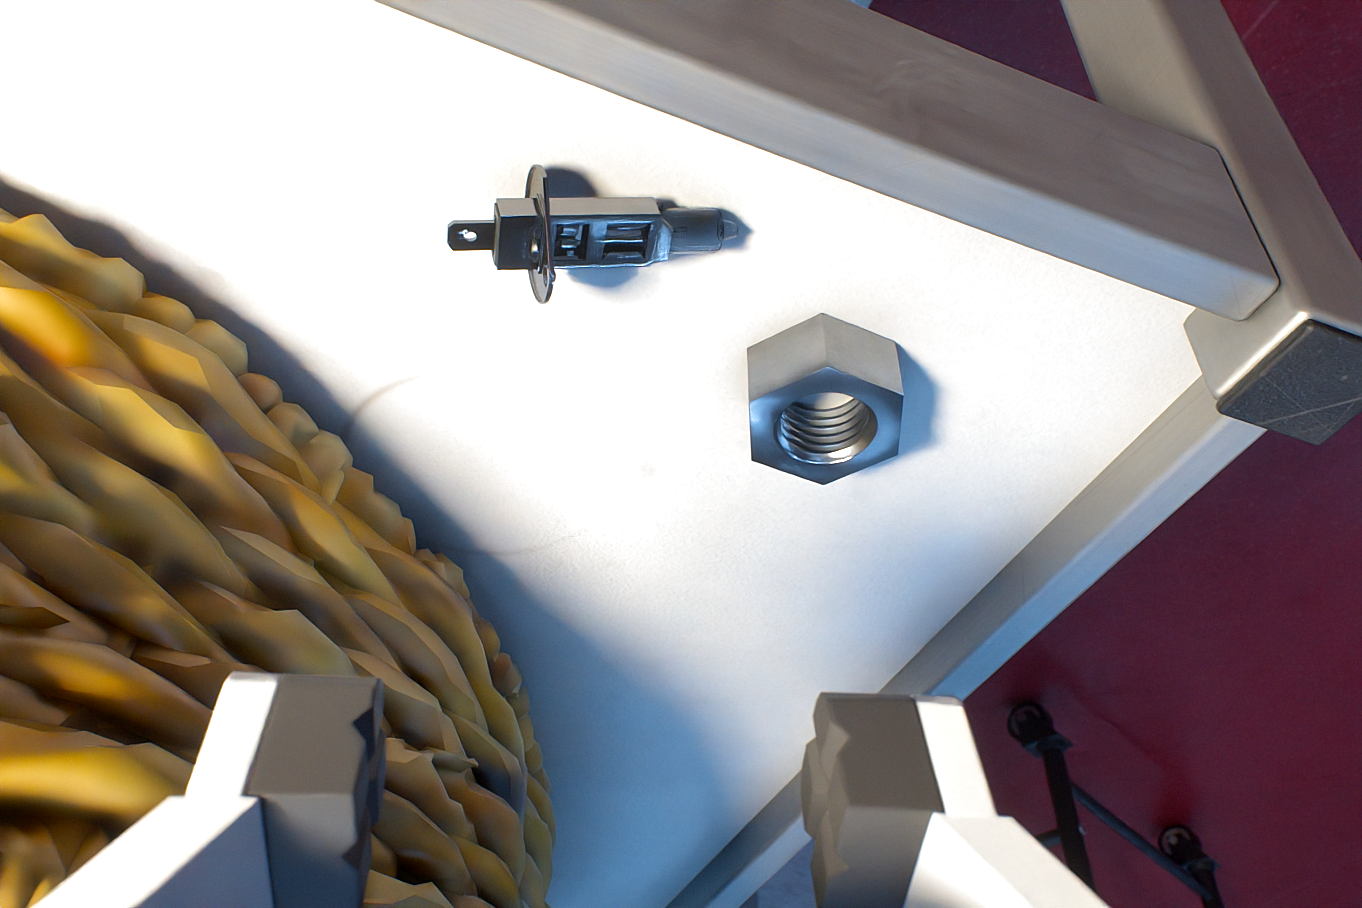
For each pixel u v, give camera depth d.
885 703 0.136
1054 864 0.120
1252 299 0.241
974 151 0.224
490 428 0.286
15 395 0.214
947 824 0.123
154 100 0.226
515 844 0.303
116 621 0.217
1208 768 2.069
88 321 0.227
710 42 0.211
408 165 0.236
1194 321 0.260
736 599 0.333
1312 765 2.057
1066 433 0.287
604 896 0.461
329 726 0.126
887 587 0.329
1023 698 1.925
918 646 0.348
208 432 0.248
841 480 0.299
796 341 0.260
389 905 0.241
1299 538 1.649
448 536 0.314
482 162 0.235
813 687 0.363
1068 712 1.953
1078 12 0.339
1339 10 1.130
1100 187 0.235
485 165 0.235
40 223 0.229
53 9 0.215
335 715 0.127
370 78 0.223
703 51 0.208
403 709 0.274
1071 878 0.119
